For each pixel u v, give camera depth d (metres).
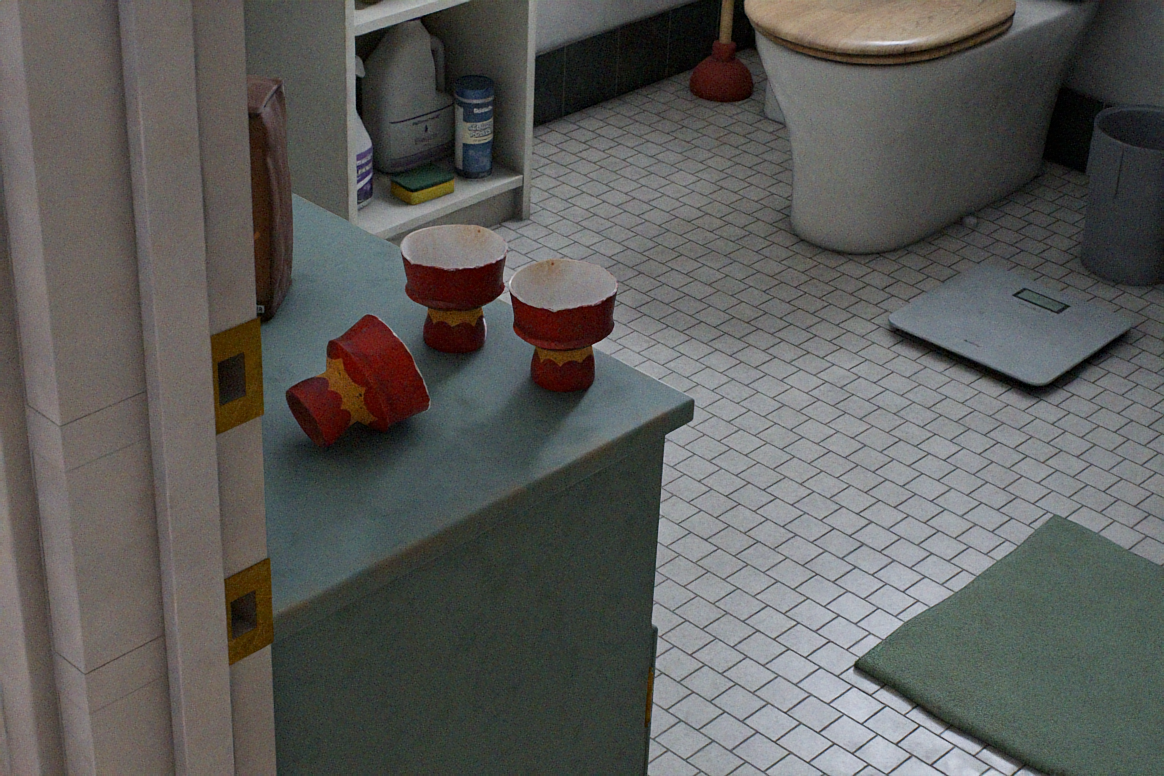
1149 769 2.506
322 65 3.313
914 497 3.010
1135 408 3.252
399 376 1.513
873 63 3.366
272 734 1.209
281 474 1.507
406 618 1.483
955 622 2.740
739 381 3.274
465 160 3.636
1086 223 3.635
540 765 1.686
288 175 1.690
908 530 2.937
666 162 3.968
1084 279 3.621
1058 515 2.967
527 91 3.604
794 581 2.821
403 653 1.496
